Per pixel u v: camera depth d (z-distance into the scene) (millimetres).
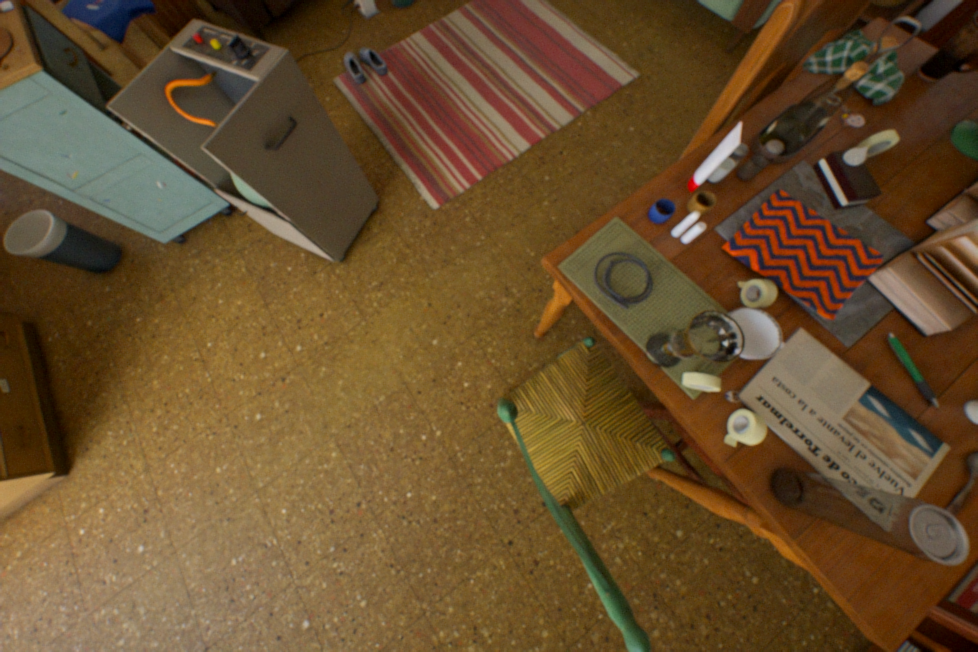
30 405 1275
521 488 1166
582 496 763
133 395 1364
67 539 1210
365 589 1103
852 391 508
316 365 1353
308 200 1133
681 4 1868
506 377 1289
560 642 1027
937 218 580
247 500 1211
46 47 963
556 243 1454
